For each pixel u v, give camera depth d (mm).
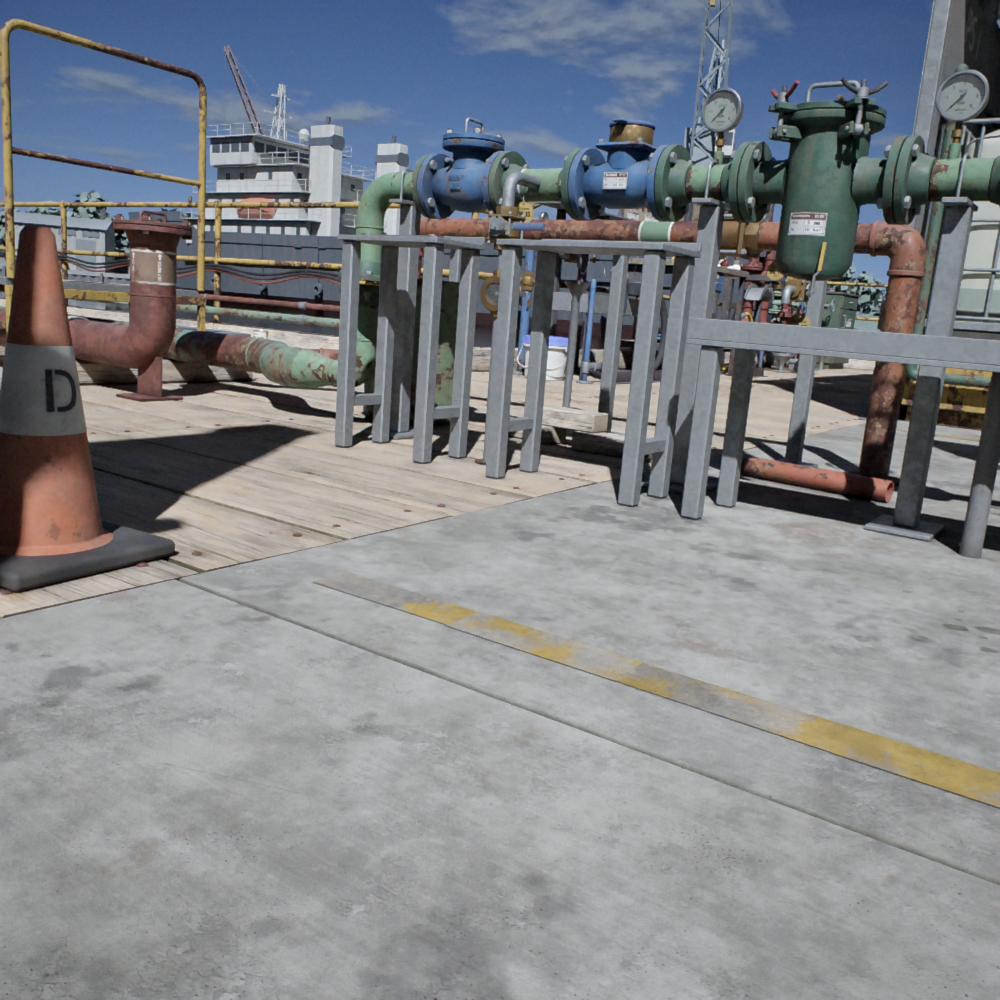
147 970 596
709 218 2299
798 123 2088
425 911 674
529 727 983
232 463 2316
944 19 4414
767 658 1242
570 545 1763
